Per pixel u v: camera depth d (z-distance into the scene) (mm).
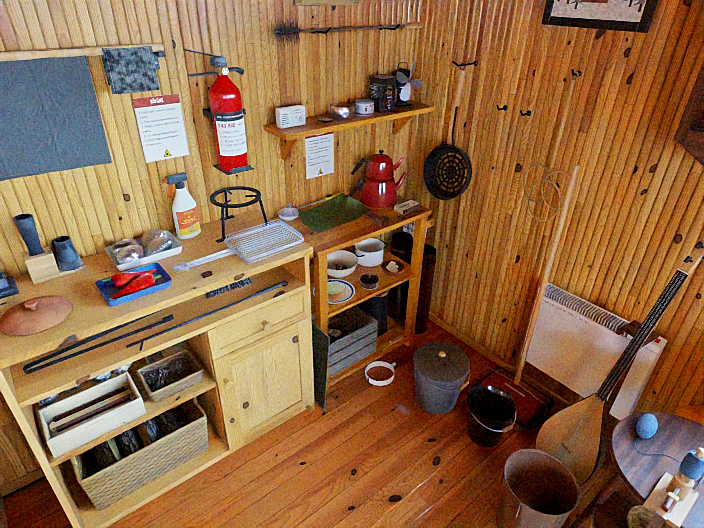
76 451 1403
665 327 1676
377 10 1911
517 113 1864
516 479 1699
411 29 2068
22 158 1291
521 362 2030
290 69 1770
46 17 1247
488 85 1926
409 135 2341
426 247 2423
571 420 1710
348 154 2132
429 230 2474
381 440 1970
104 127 1447
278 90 1774
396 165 2081
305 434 1988
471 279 2348
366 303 2346
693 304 1580
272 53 1697
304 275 1716
